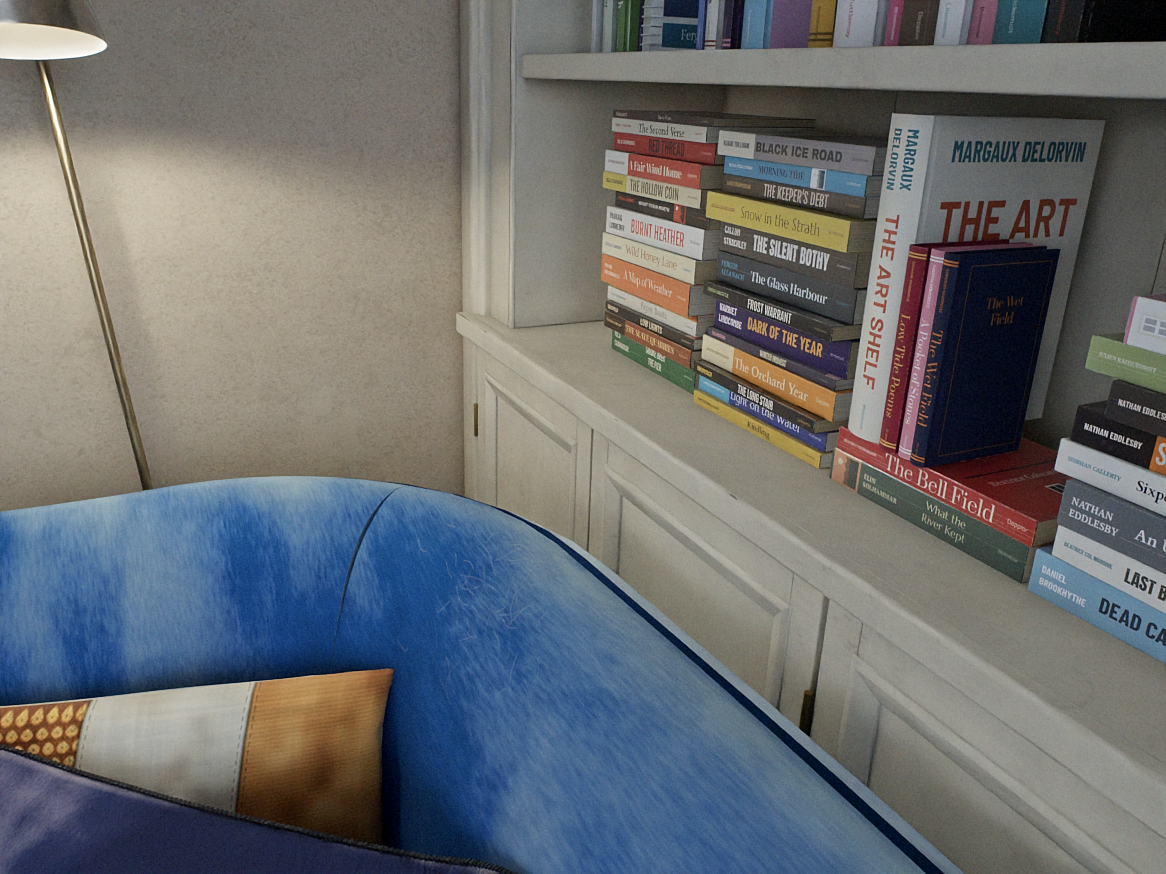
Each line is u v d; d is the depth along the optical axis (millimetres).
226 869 704
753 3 859
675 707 657
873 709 680
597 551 1062
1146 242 781
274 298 1297
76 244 1169
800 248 831
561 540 935
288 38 1196
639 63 900
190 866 705
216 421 1319
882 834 538
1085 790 523
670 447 868
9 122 1097
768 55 728
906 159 685
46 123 1113
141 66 1136
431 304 1399
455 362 1447
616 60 938
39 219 1143
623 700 682
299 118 1234
